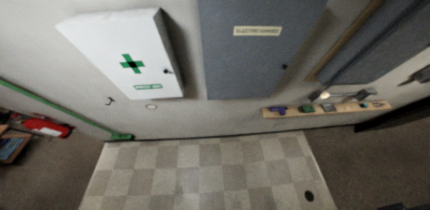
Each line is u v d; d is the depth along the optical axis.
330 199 1.257
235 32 0.374
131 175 1.403
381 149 1.563
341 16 0.423
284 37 0.395
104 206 1.217
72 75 0.576
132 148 1.592
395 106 1.257
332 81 0.619
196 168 1.467
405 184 1.310
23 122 0.800
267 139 1.677
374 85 0.848
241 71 0.526
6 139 1.468
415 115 1.199
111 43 0.368
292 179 1.385
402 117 1.209
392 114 1.505
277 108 1.008
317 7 0.317
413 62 0.652
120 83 0.529
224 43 0.406
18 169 1.393
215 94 0.660
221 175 1.424
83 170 1.415
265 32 0.378
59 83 0.614
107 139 1.530
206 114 1.069
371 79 0.602
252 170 1.453
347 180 1.359
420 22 0.345
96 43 0.362
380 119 1.662
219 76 0.544
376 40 0.419
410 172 1.384
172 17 0.403
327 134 1.707
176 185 1.357
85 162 1.470
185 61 0.573
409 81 0.830
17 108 0.783
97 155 1.526
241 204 1.255
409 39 0.398
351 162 1.476
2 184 1.292
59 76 0.573
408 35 0.384
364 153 1.537
